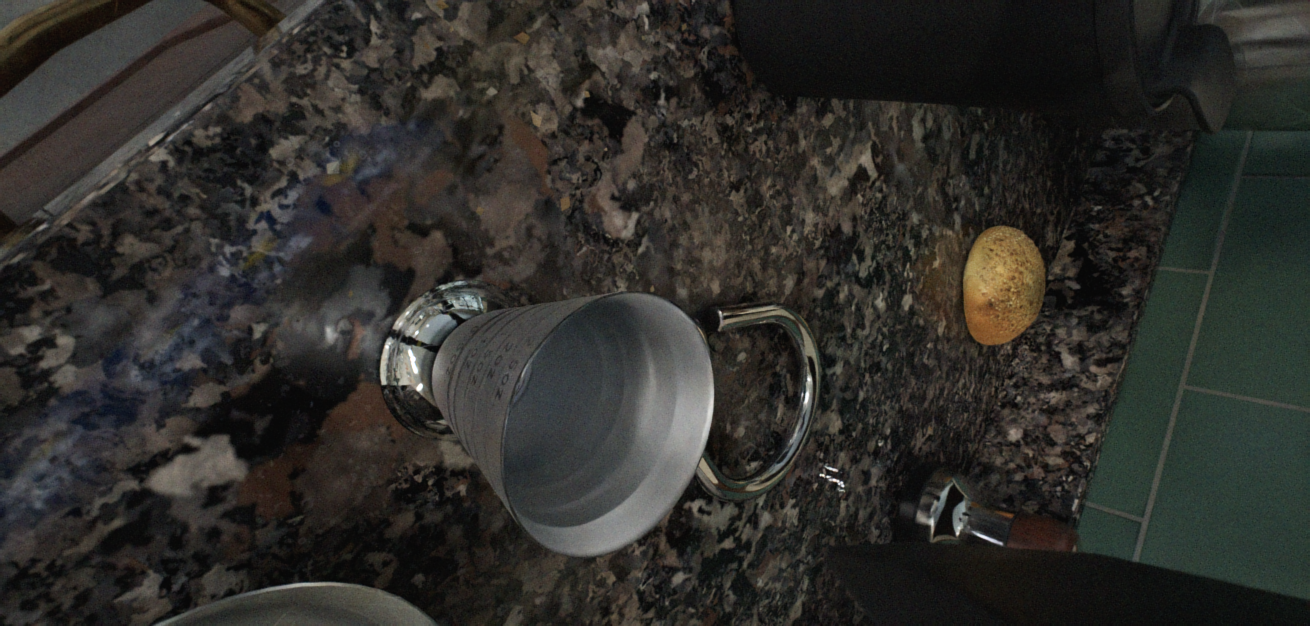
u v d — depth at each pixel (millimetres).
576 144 215
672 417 174
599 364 185
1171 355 488
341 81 165
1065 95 196
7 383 130
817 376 309
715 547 286
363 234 172
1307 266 485
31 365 132
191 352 149
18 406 131
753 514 302
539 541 137
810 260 313
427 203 183
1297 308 470
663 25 235
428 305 181
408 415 180
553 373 193
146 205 141
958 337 440
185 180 145
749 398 291
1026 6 182
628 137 230
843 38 228
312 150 162
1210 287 508
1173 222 556
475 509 203
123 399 142
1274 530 398
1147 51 202
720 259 269
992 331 427
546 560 224
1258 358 461
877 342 365
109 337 139
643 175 236
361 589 153
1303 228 504
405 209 179
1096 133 607
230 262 152
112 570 144
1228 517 412
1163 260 538
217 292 151
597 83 218
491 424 133
